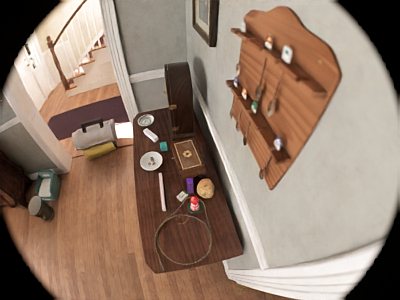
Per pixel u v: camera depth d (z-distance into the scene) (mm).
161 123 1035
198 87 968
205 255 615
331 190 211
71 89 2526
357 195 160
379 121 117
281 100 284
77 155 1833
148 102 1336
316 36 161
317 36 162
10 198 1127
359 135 150
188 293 1068
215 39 519
